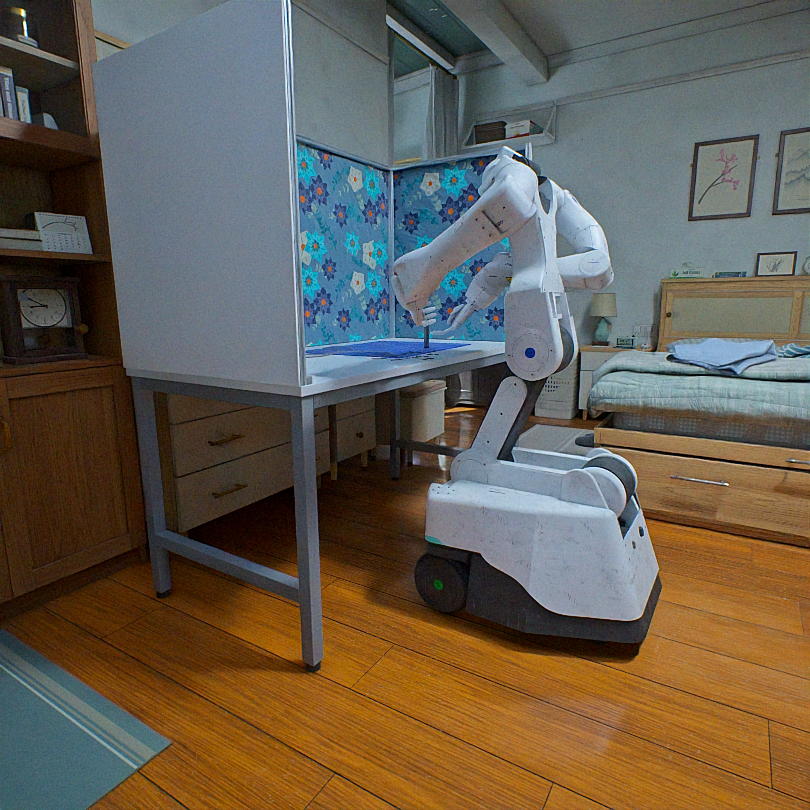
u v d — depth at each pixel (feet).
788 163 11.539
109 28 6.512
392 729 3.857
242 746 3.722
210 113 3.983
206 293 4.331
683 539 6.844
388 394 9.741
